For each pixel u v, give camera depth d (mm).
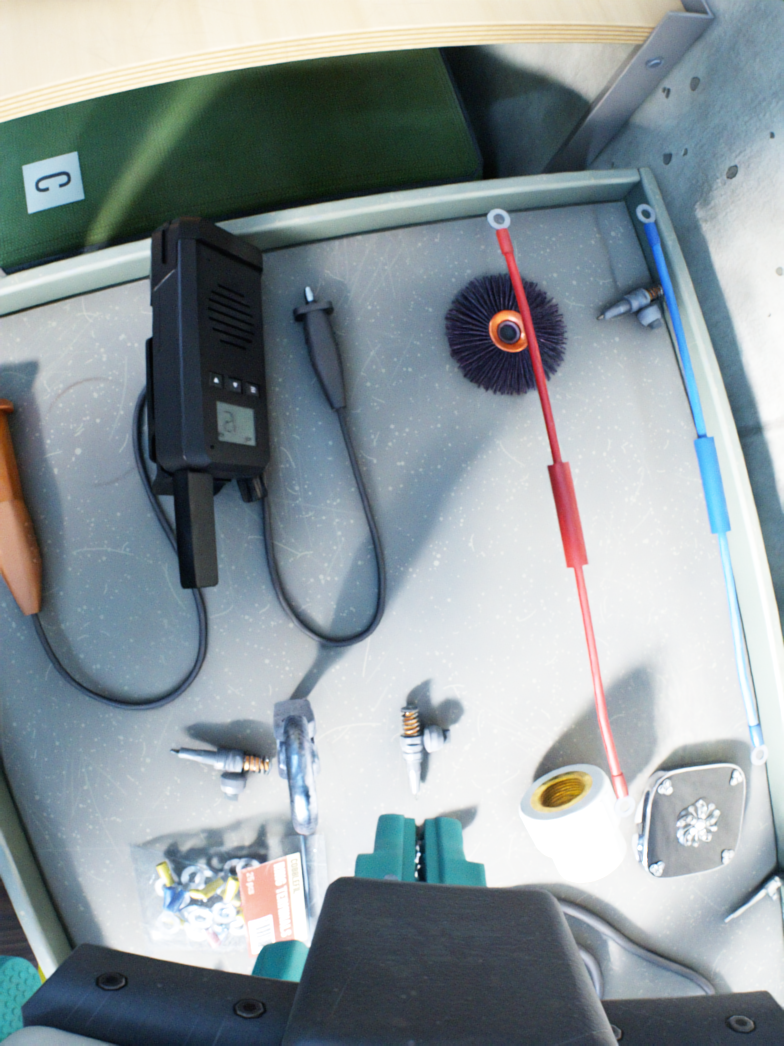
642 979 343
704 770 342
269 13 268
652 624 350
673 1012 78
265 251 326
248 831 310
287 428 322
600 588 346
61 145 490
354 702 322
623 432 352
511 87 541
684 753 351
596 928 334
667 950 346
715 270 381
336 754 319
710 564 358
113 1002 74
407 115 541
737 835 345
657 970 345
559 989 57
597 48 409
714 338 403
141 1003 75
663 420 357
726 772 345
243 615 315
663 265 277
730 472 343
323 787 317
